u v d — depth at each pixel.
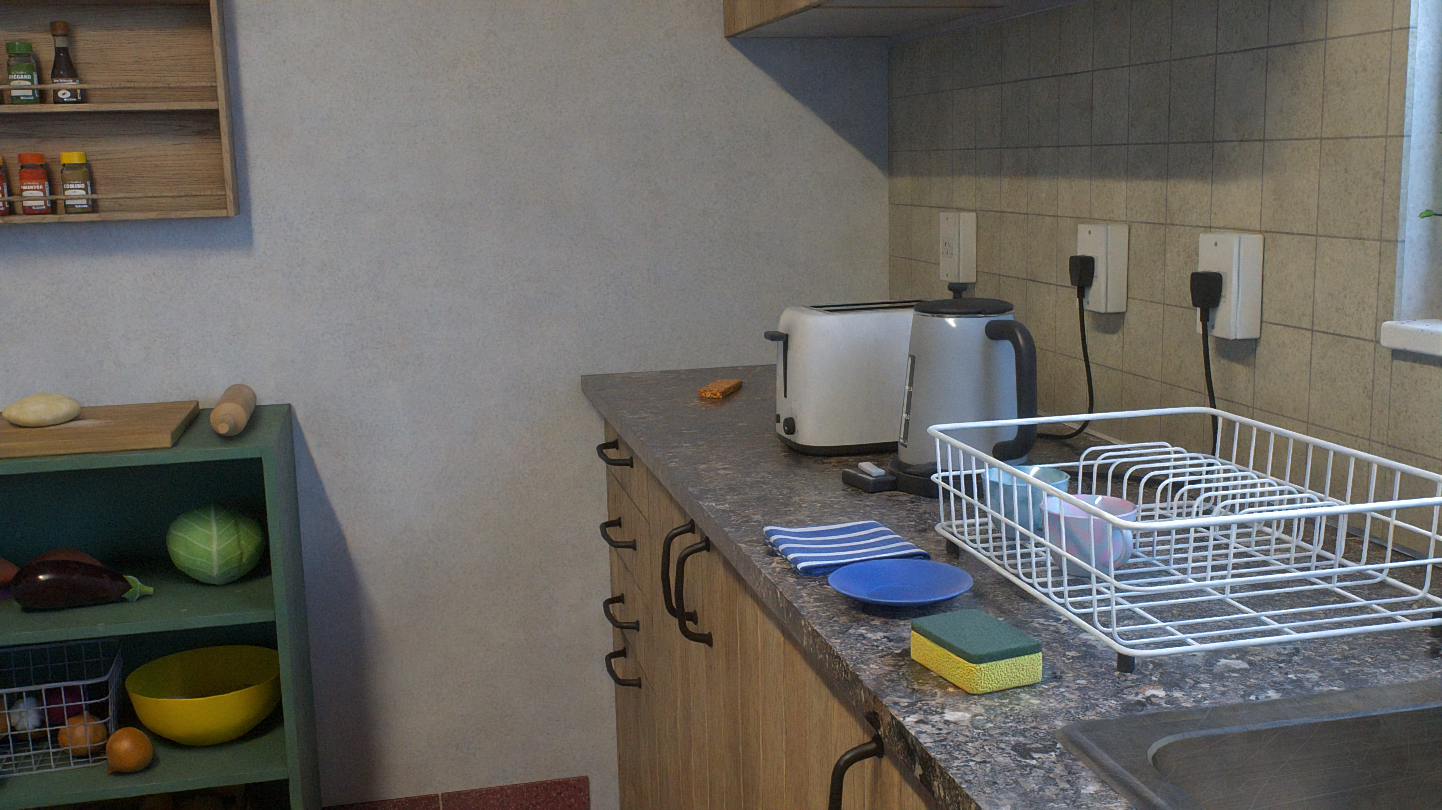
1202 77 1.677
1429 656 1.108
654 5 2.600
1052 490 1.156
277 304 2.536
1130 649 1.070
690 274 2.696
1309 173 1.494
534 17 2.556
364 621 2.663
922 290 2.612
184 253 2.487
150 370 2.506
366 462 2.616
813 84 2.691
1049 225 2.091
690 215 2.678
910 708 1.031
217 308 2.514
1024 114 2.150
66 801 2.205
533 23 2.557
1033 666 1.067
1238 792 0.981
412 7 2.506
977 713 1.018
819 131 2.708
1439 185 1.369
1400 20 1.346
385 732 2.706
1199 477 1.301
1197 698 1.036
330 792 2.701
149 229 2.468
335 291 2.555
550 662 2.758
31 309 2.446
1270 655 1.119
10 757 2.344
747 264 2.718
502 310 2.627
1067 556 1.143
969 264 2.355
